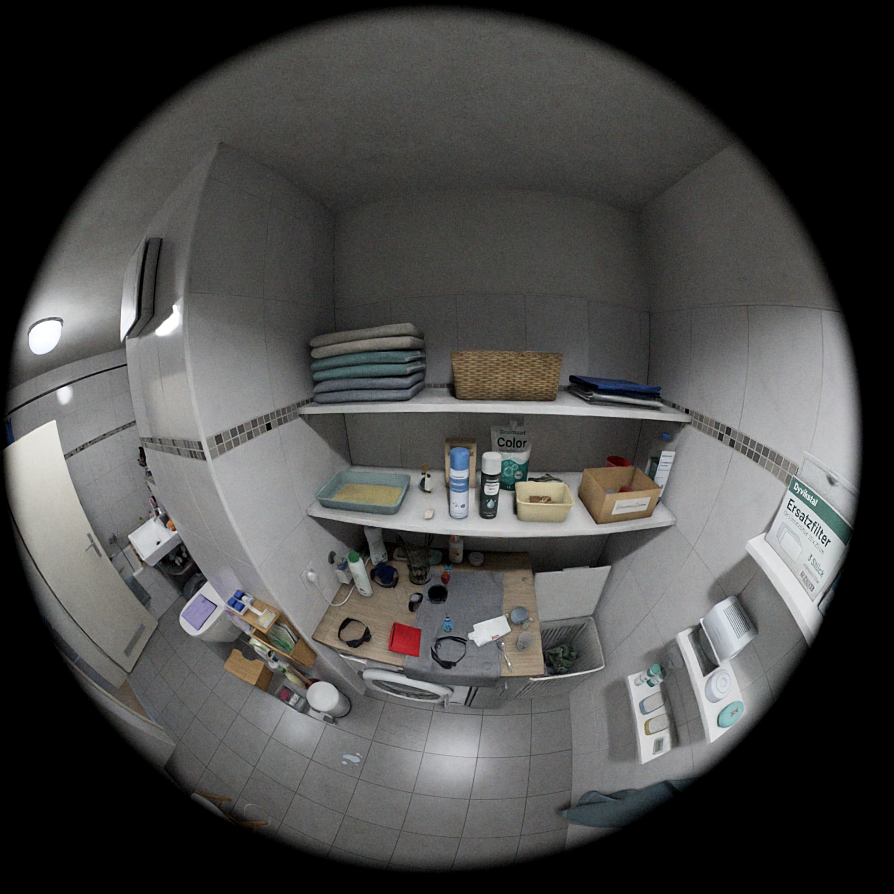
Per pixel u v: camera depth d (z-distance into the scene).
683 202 0.234
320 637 0.687
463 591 0.928
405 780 0.406
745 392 0.260
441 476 0.981
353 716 0.801
